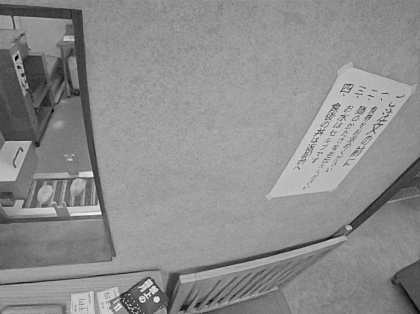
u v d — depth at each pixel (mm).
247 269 914
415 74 476
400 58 428
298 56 372
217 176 549
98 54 287
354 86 453
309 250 1039
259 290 1460
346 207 968
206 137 452
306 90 431
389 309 1868
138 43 293
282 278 1432
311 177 674
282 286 1592
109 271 792
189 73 347
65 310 664
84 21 253
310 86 426
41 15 229
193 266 956
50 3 228
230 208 674
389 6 337
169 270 923
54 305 652
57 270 694
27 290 670
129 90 339
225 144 480
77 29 253
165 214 608
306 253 1034
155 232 663
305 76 406
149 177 490
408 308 1908
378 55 409
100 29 266
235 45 333
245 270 917
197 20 292
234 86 386
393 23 363
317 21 332
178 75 345
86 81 304
